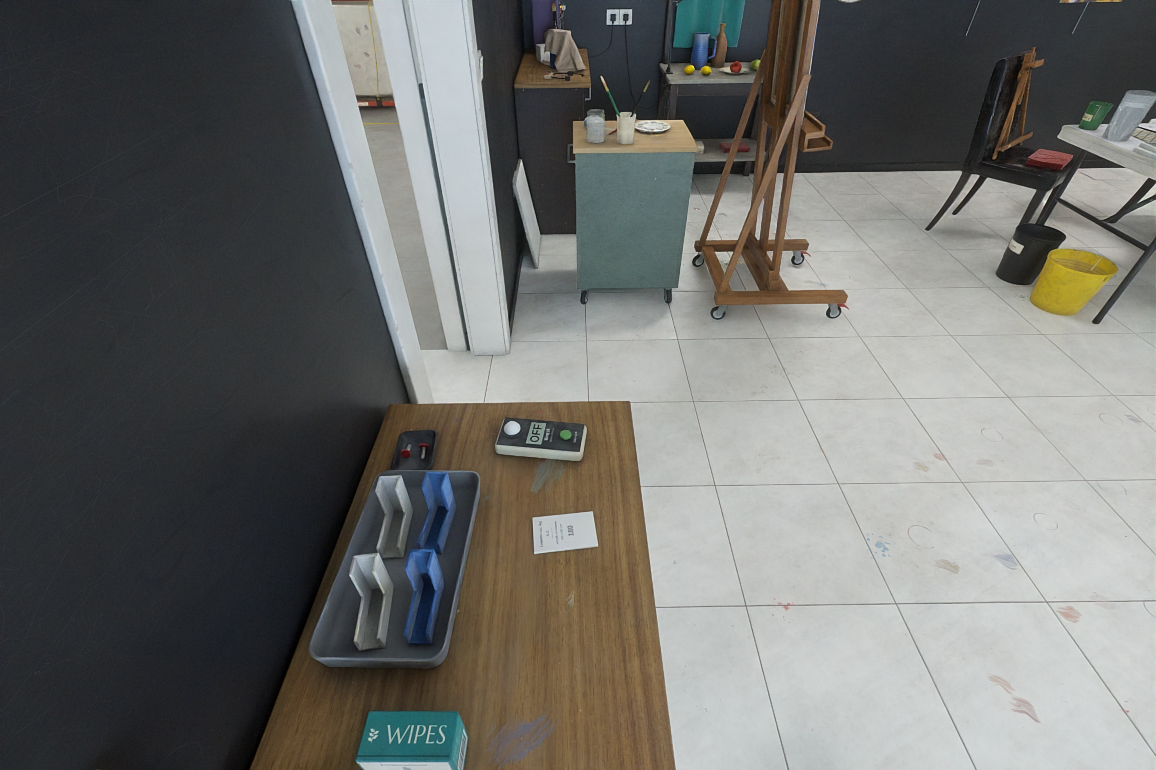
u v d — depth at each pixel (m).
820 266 3.120
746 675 1.427
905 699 1.382
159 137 0.434
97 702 0.373
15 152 0.324
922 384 2.319
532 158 3.150
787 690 1.399
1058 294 2.663
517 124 3.028
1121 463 1.978
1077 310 2.692
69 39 0.359
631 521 0.739
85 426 0.366
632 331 2.634
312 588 0.670
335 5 5.229
